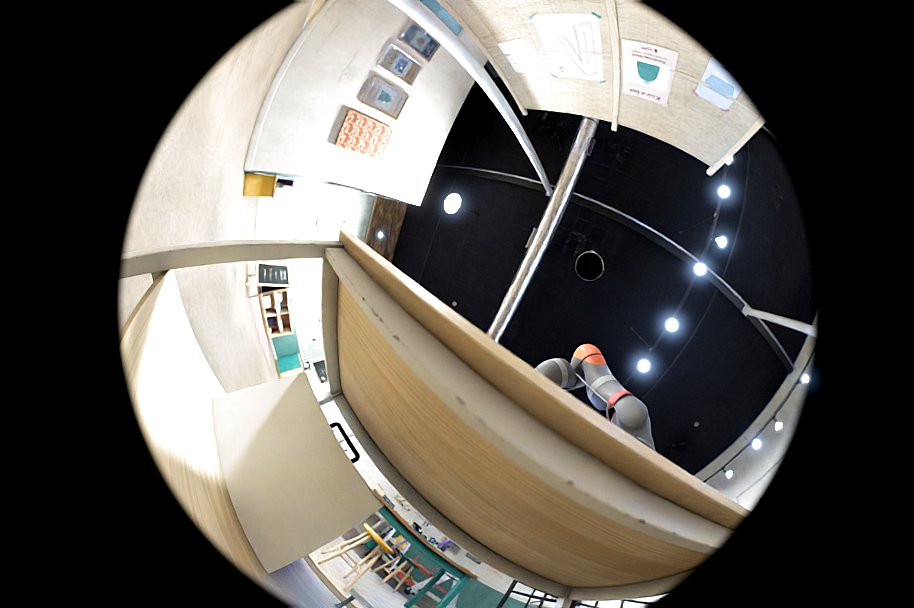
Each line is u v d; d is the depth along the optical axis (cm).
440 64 149.6
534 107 104.6
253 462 15.8
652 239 204.0
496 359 21.1
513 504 22.6
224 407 18.9
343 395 70.5
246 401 25.0
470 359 23.3
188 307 27.8
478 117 339.8
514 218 346.8
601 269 209.0
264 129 73.6
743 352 101.3
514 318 379.4
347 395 65.7
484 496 26.6
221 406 18.3
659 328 218.1
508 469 22.2
